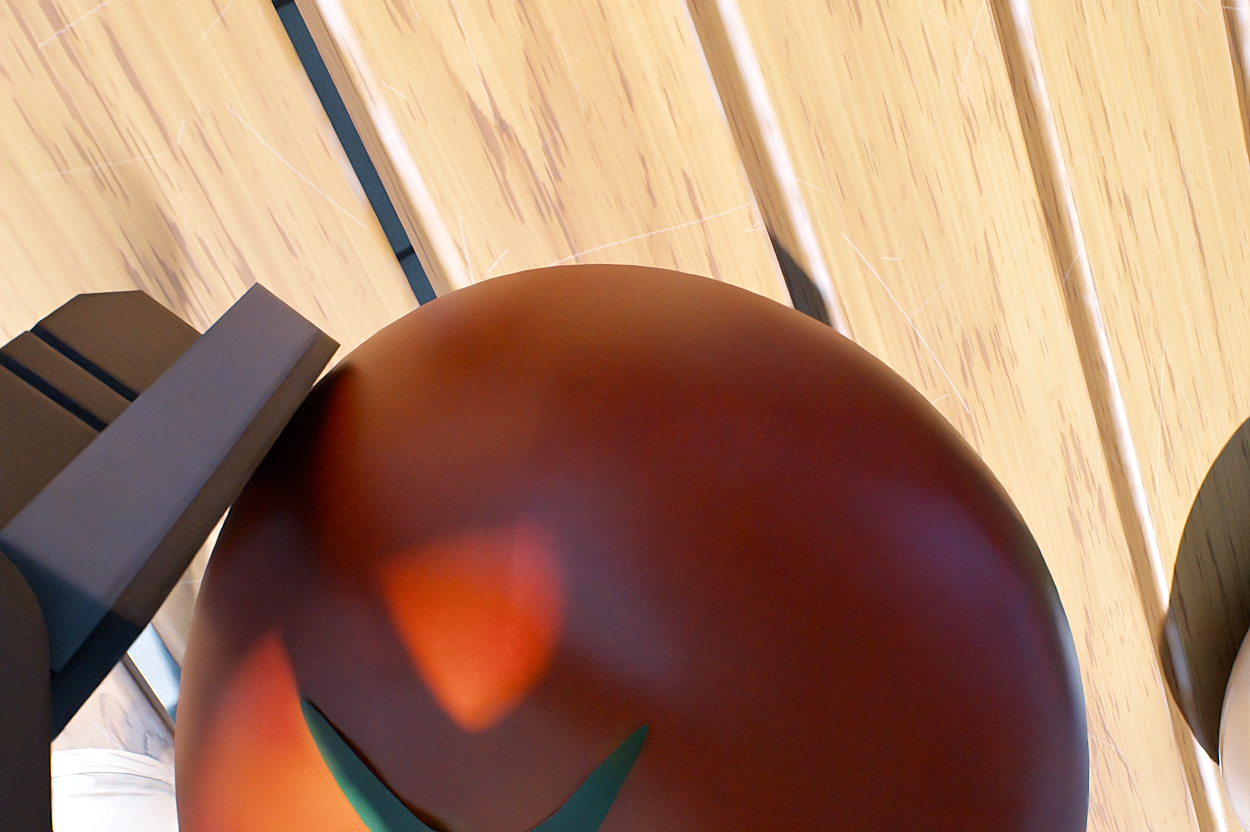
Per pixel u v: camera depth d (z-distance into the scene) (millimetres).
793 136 225
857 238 237
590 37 202
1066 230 268
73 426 60
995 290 258
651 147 211
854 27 227
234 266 181
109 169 170
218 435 61
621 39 205
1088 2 255
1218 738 328
